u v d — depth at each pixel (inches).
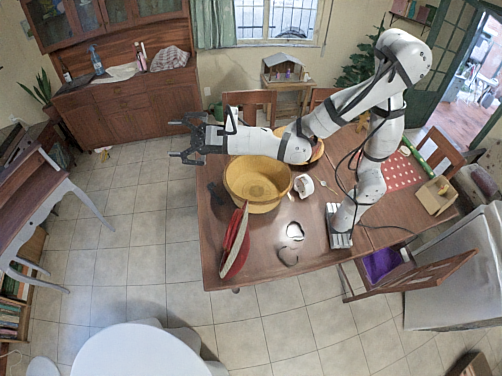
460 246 33.20
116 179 78.06
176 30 69.40
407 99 84.28
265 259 30.95
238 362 40.88
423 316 36.49
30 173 40.74
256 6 69.16
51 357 33.60
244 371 39.34
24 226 33.25
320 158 44.91
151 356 33.55
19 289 39.17
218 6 60.28
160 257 58.86
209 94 96.76
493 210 26.21
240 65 88.12
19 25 45.07
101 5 47.47
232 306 50.57
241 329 46.58
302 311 49.36
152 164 83.41
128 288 51.80
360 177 24.10
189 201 72.24
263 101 55.00
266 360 41.20
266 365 40.33
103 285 51.36
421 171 42.85
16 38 48.03
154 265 57.10
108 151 88.86
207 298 51.79
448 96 127.24
